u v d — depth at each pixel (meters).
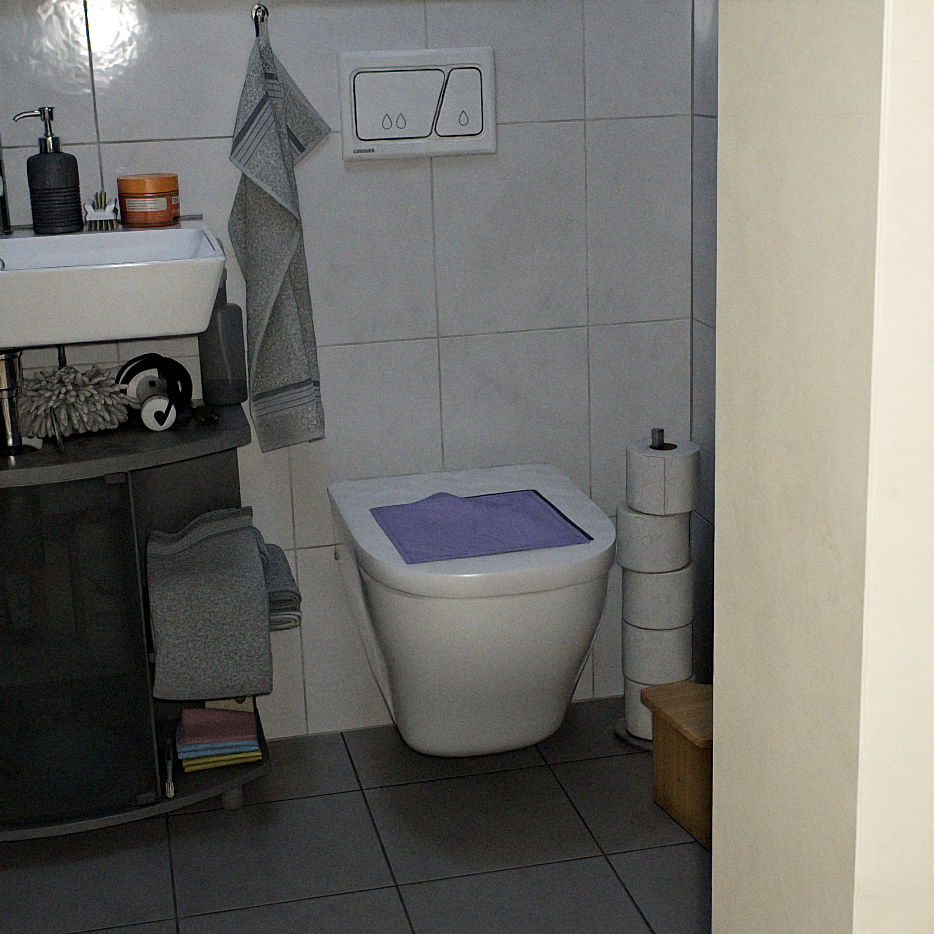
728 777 1.113
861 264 0.843
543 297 2.620
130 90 2.393
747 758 1.073
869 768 0.904
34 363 2.464
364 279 2.546
